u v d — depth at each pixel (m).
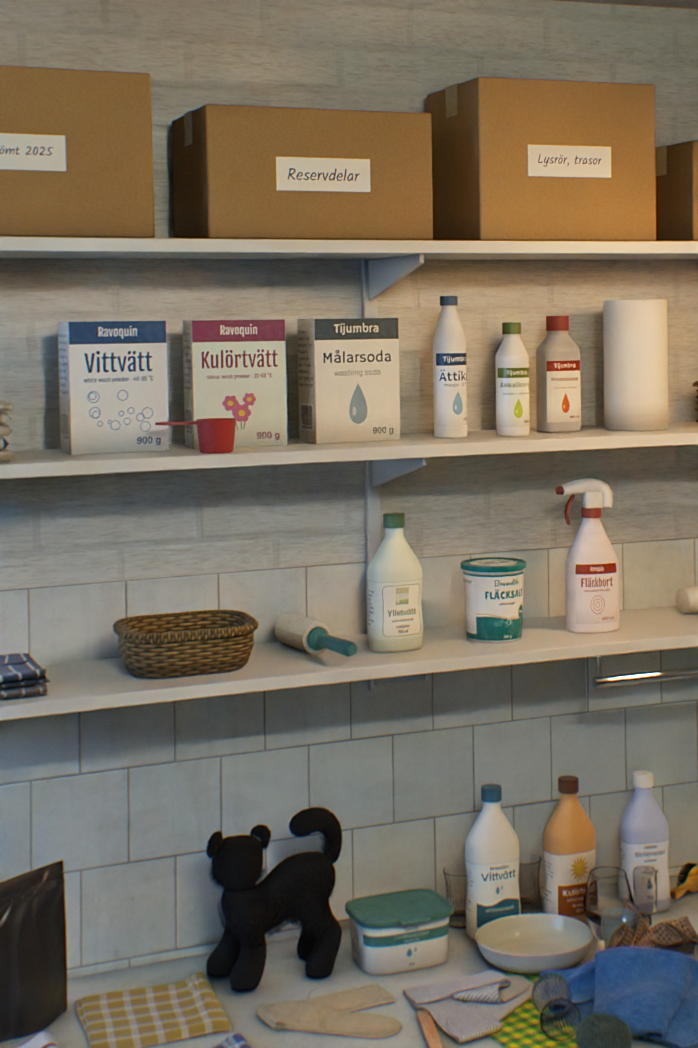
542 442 2.632
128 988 2.591
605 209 2.684
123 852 2.669
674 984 2.470
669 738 3.054
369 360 2.634
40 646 2.608
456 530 2.882
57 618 2.616
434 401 2.698
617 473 3.002
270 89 2.728
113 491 2.648
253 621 2.535
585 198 2.669
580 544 2.774
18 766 2.601
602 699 2.998
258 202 2.458
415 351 2.842
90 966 2.655
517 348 2.695
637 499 3.019
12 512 2.589
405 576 2.631
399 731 2.847
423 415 2.851
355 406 2.625
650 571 3.029
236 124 2.442
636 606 3.020
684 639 2.744
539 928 2.750
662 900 2.869
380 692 2.831
